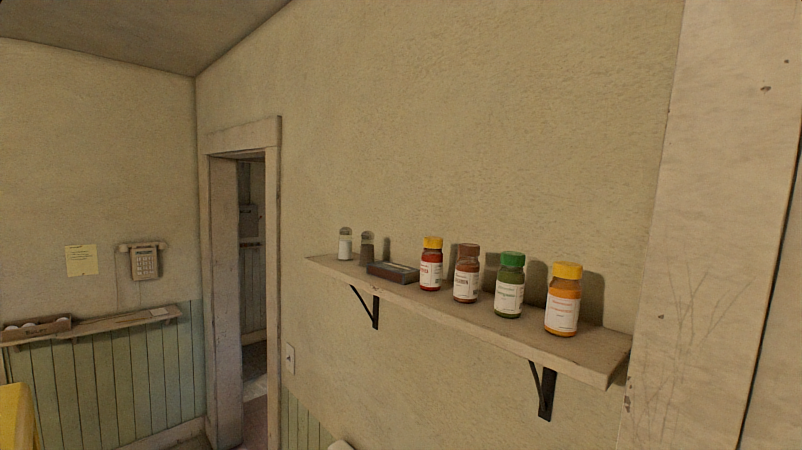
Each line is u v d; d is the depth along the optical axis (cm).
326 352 114.5
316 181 112.6
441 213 74.2
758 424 18.3
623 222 49.2
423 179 77.5
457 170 70.4
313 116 111.7
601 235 51.4
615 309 50.5
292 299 131.3
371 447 98.7
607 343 45.8
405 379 86.0
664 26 44.5
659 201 20.3
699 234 19.1
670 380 20.4
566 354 42.1
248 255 374.3
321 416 119.9
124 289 207.2
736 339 18.2
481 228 67.0
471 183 68.1
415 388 83.5
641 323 21.3
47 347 186.9
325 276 112.0
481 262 67.4
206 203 208.5
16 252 174.2
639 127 47.1
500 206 63.6
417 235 80.0
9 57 163.2
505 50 61.0
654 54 45.4
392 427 91.0
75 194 186.9
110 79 190.7
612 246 50.4
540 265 58.6
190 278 231.4
